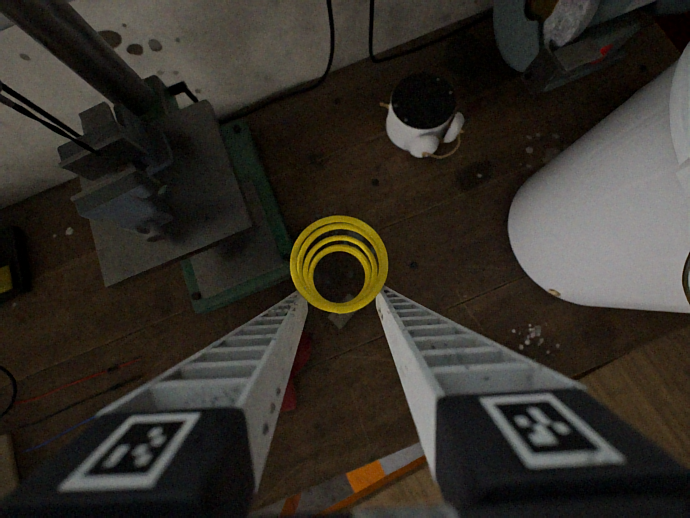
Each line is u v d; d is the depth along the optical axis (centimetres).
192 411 6.7
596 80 50.5
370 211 48.7
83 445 5.9
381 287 16.2
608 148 27.4
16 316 49.3
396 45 54.4
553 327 43.7
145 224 26.6
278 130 52.6
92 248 50.7
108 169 26.7
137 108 33.1
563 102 50.1
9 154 44.1
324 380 44.4
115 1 32.1
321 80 50.5
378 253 17.5
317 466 42.3
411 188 49.0
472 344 9.9
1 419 46.4
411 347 9.3
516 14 41.8
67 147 24.4
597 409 6.0
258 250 45.2
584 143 32.2
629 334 42.8
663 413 49.9
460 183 48.6
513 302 44.7
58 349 47.8
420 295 45.8
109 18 33.4
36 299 49.7
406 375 10.1
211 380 8.1
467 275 45.9
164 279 48.9
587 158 30.2
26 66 34.5
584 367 42.4
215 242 29.7
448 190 48.5
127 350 47.1
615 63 50.8
